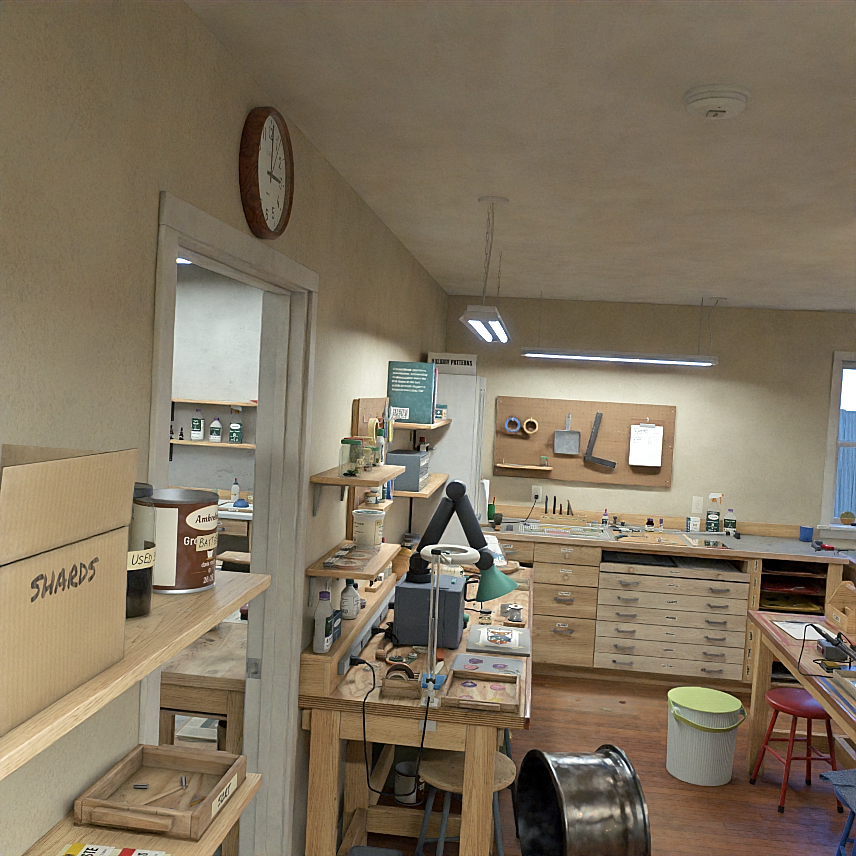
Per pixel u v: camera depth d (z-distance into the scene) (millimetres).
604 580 5384
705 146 2221
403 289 4141
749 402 5900
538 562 5431
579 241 3713
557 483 6083
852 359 5793
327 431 2794
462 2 1469
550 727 4654
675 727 4109
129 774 1400
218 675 2681
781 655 3812
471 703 2550
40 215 1131
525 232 3576
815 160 2283
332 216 2684
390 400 3856
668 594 5339
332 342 2787
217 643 3002
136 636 1063
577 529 5670
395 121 2163
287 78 1892
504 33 1589
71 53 1177
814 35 1512
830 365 5825
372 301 3402
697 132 2109
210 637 3066
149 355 1480
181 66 1530
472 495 4761
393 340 3947
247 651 2526
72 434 1246
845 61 1617
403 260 4088
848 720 2852
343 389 2988
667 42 1584
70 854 1174
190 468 6410
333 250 2724
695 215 3056
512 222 3379
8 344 1081
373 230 3335
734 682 5381
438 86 1892
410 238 3879
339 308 2854
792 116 1947
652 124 2068
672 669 5354
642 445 5936
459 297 6115
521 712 2568
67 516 828
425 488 3991
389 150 2436
